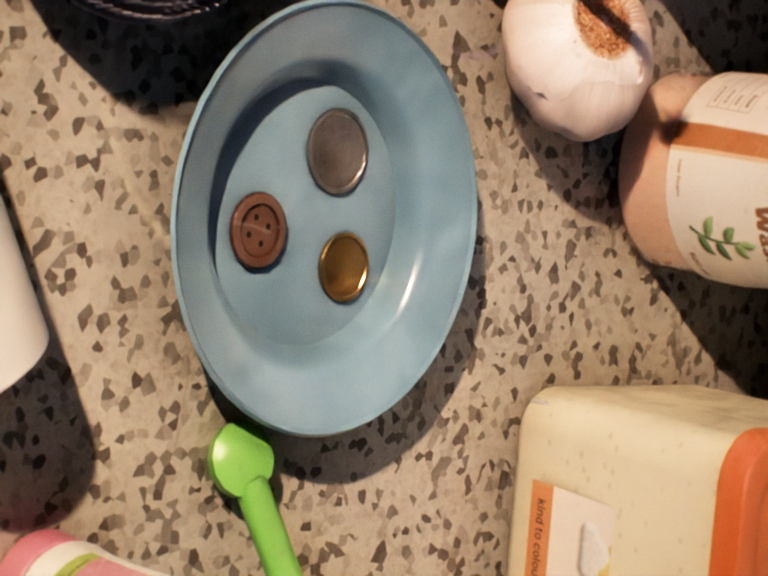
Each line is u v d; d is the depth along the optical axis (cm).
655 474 59.5
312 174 58.6
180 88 56.0
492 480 65.8
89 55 54.0
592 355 68.2
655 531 59.4
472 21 62.8
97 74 54.2
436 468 64.1
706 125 63.9
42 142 53.4
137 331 56.1
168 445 57.3
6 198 52.9
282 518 60.3
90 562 51.1
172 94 55.9
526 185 65.2
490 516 66.0
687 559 58.1
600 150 67.2
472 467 65.2
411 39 58.5
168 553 57.7
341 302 60.1
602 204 67.6
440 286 60.8
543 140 65.4
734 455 56.4
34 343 48.9
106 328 55.4
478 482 65.4
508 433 66.0
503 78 63.9
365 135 59.7
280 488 60.1
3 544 54.1
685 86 66.5
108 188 54.9
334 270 59.6
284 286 58.7
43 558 52.3
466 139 60.4
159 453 57.1
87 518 55.8
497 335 65.2
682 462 58.5
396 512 63.3
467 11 62.6
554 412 64.5
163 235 56.3
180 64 55.9
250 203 57.1
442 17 61.9
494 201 64.3
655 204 65.9
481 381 65.0
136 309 56.0
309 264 59.2
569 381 67.6
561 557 63.3
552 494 63.7
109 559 51.4
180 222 54.1
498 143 64.1
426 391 63.4
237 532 59.3
